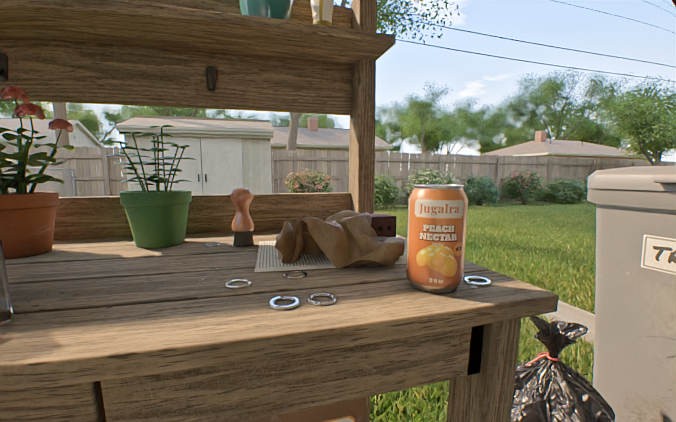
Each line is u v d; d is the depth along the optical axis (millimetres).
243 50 673
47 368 214
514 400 879
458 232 336
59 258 492
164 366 236
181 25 556
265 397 303
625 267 939
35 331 256
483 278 391
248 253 536
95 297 333
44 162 522
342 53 693
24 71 595
